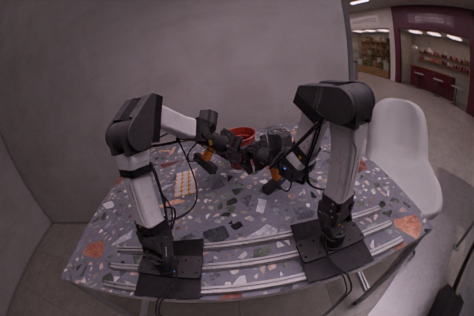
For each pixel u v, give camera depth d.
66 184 1.618
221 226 0.616
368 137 1.092
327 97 0.265
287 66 1.141
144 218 0.377
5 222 1.116
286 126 1.222
